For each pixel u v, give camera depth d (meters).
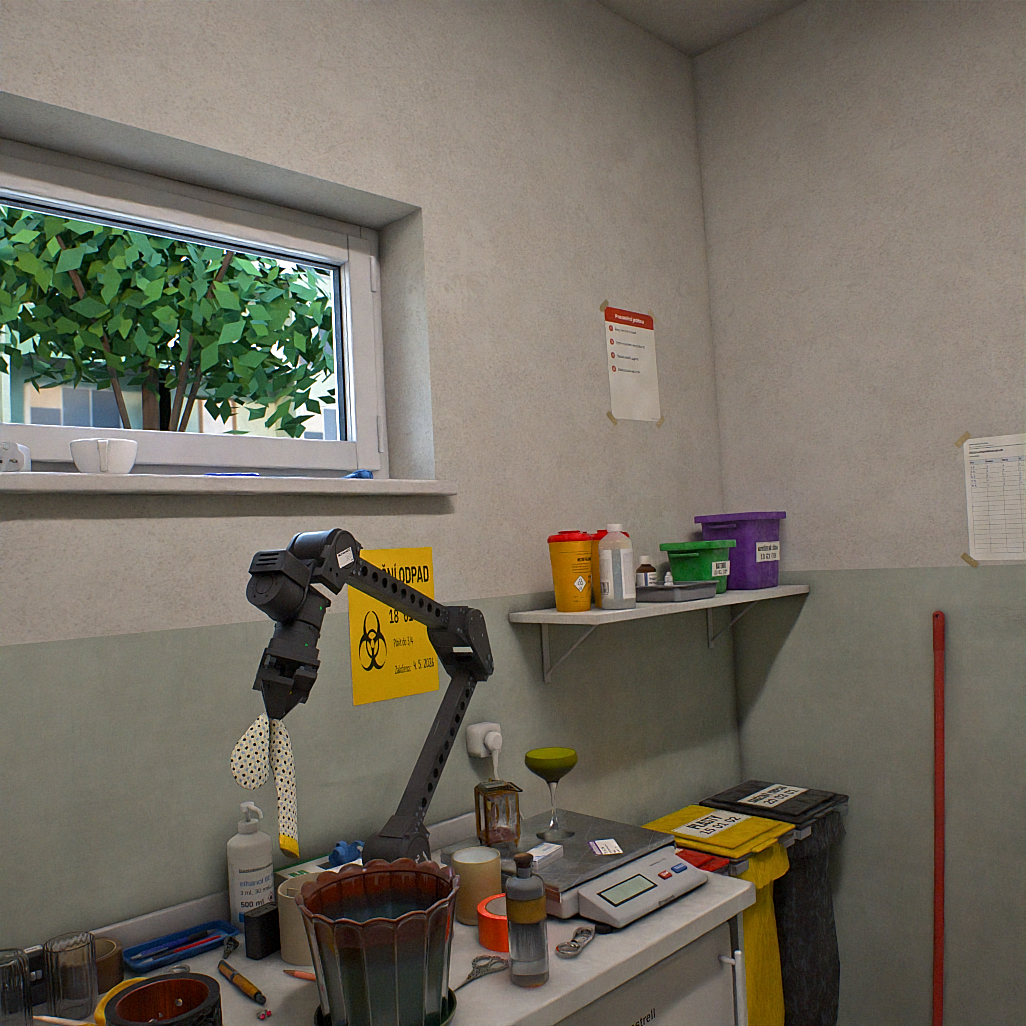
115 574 1.388
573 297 2.213
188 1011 0.919
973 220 2.105
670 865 1.510
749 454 2.562
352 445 1.885
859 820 2.326
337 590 1.168
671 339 2.497
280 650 1.085
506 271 2.053
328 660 1.649
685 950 1.414
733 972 1.518
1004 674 2.066
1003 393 2.063
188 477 1.444
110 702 1.368
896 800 2.254
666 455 2.440
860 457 2.321
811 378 2.420
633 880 1.445
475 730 1.848
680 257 2.560
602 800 2.155
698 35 2.562
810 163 2.412
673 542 2.434
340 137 1.751
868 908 2.306
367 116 1.801
